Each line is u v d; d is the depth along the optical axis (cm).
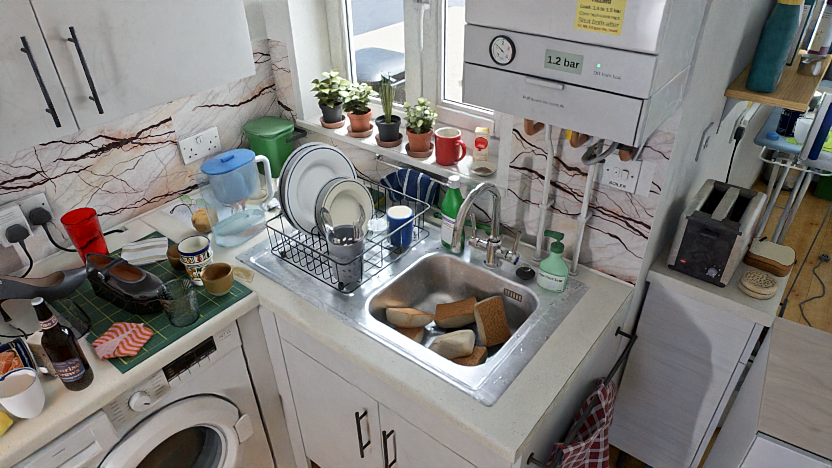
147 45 127.7
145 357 124.8
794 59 165.1
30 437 107.7
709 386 154.8
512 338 129.2
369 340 128.8
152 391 135.3
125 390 121.2
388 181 177.3
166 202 182.0
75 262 156.1
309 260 156.5
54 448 116.0
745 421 126.5
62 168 152.6
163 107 169.9
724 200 144.3
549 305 138.4
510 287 147.8
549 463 121.7
